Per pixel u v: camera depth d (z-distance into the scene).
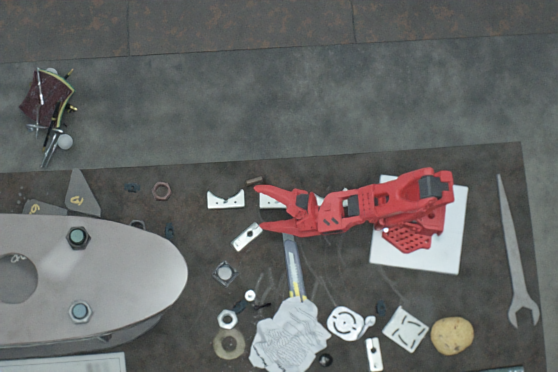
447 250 1.821
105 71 2.867
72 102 2.836
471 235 1.844
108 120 2.818
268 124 2.812
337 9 2.923
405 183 1.648
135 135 2.803
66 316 1.445
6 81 2.858
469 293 1.807
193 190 1.879
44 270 1.468
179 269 1.468
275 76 2.859
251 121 2.815
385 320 1.793
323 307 1.803
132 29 2.906
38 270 1.468
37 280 1.542
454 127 2.804
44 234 1.486
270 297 1.811
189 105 2.832
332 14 2.918
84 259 1.473
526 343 1.772
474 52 2.880
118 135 2.803
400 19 2.912
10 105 2.834
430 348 1.774
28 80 2.859
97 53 2.882
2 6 2.933
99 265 1.470
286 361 1.754
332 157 1.899
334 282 1.819
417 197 1.666
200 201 1.872
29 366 1.767
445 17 2.913
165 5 2.930
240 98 2.838
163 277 1.464
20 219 1.494
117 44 2.891
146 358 1.774
